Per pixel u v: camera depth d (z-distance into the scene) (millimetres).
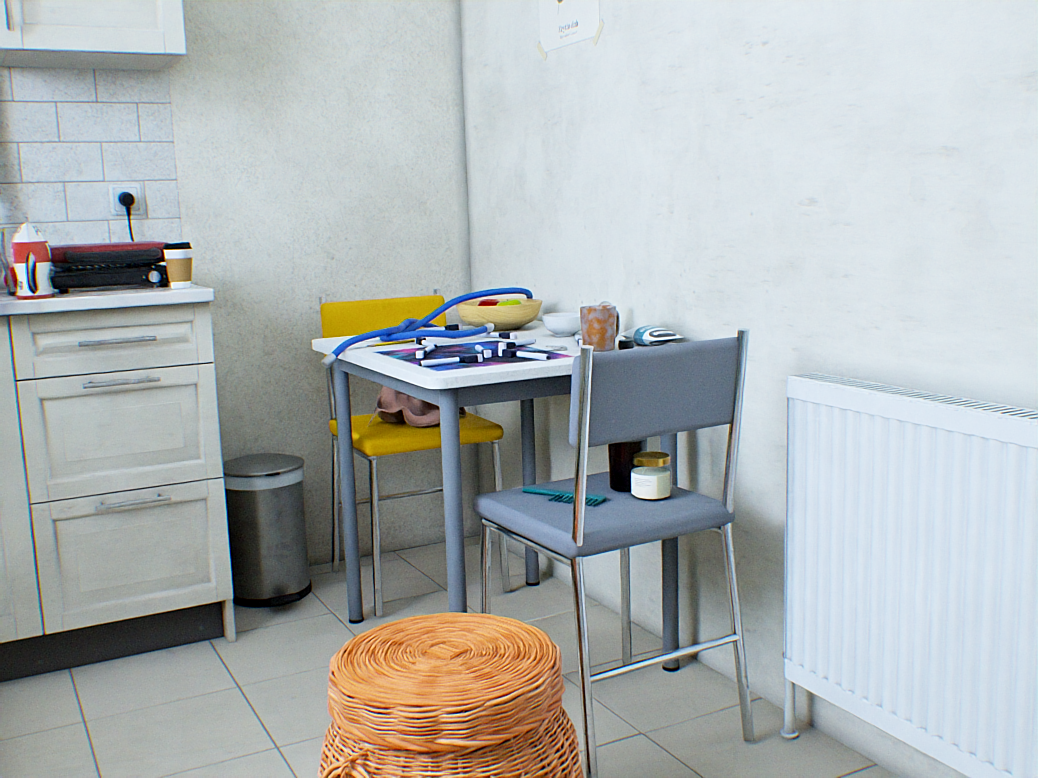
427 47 3301
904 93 1851
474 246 3424
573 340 2595
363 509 3410
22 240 2401
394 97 3275
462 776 1531
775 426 2239
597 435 1915
